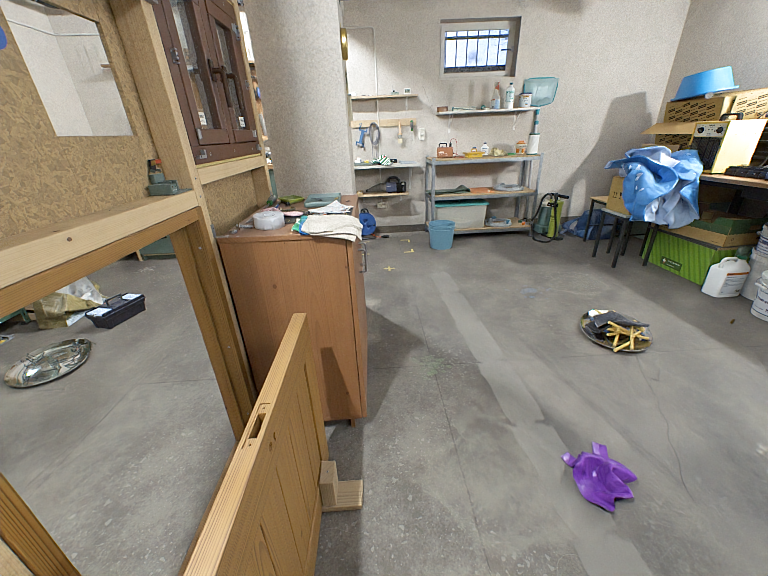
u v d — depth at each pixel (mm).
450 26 3371
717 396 1495
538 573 931
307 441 956
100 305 2280
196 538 975
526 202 3935
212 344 1093
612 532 1017
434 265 3058
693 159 2466
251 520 528
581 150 3808
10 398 1665
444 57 3463
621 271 2770
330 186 1677
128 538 1056
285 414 737
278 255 1052
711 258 2391
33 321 2381
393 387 1619
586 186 3983
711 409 1430
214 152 1070
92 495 1190
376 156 3643
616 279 2633
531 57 3406
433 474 1204
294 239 1029
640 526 1030
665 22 3342
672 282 2546
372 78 3414
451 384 1623
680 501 1093
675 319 2076
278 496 681
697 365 1685
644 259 2841
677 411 1425
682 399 1485
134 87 817
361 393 1309
